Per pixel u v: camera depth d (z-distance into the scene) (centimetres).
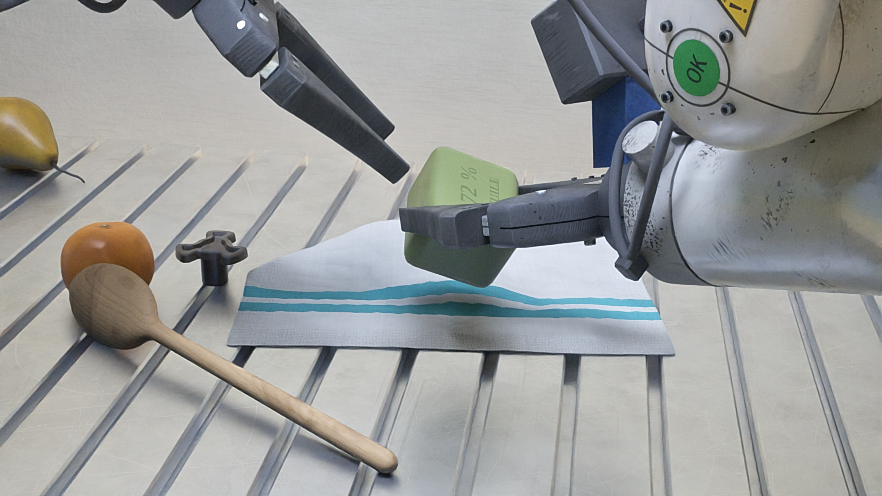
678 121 43.0
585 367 69.1
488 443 61.3
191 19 116.5
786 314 76.2
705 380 68.0
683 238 50.4
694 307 76.8
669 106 42.9
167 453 59.8
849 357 71.0
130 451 59.9
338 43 114.9
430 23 112.6
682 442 61.9
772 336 73.3
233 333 71.7
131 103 121.3
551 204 55.2
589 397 65.9
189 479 57.7
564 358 70.1
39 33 119.8
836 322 75.3
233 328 72.3
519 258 82.8
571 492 57.6
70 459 59.3
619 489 57.8
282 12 65.6
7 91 123.1
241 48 55.4
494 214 55.9
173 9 58.7
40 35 119.9
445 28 112.5
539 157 116.2
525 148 116.1
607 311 75.5
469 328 73.0
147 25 117.5
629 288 79.0
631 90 54.8
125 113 121.8
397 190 95.4
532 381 67.4
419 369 68.4
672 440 62.0
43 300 76.3
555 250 84.2
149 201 93.4
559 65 54.9
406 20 112.9
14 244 83.6
